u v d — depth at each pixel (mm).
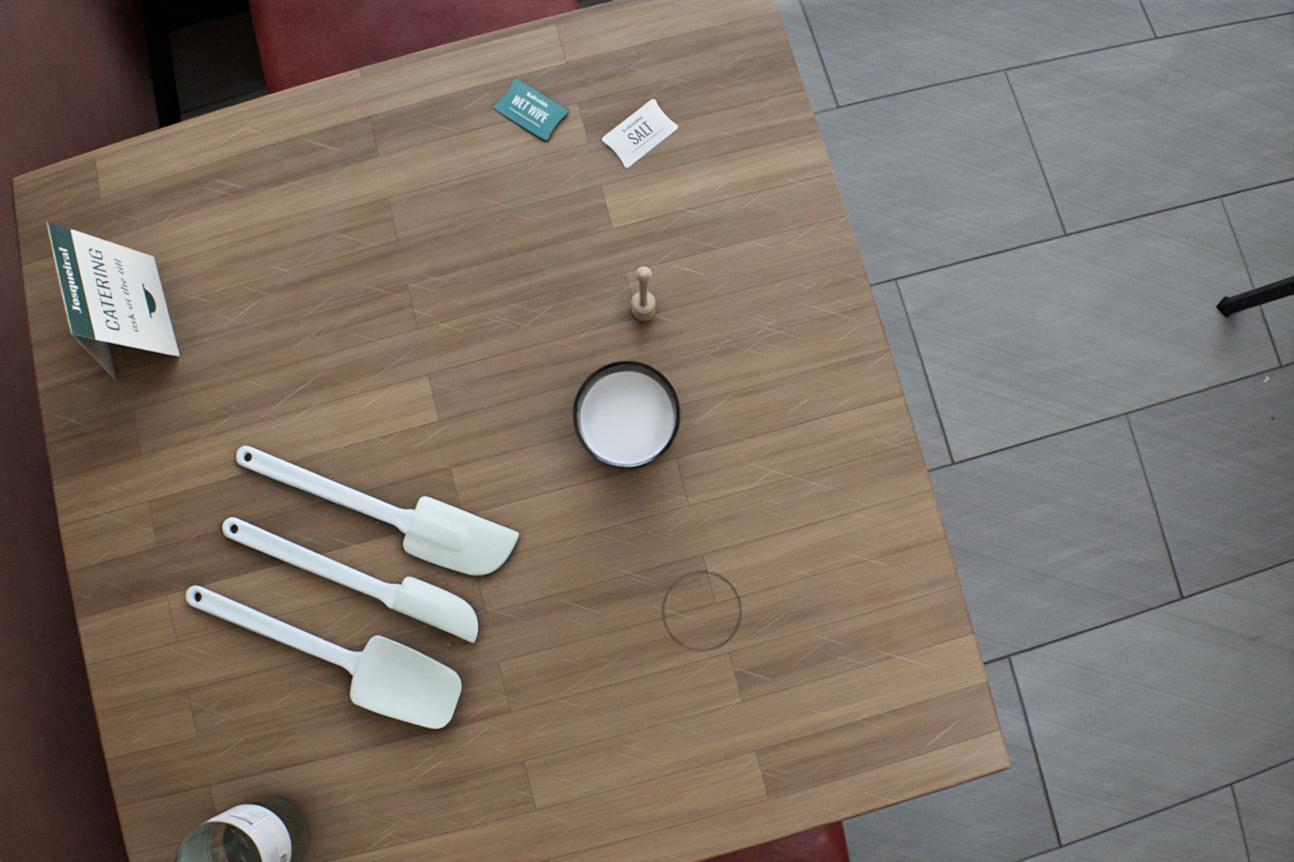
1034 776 1577
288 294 939
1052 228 1713
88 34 1429
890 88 1754
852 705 877
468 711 881
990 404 1668
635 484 909
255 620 887
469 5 1281
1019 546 1632
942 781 866
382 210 950
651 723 877
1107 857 1554
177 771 875
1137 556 1626
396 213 950
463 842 864
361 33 1278
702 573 896
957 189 1725
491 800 869
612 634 889
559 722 878
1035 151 1736
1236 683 1592
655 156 955
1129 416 1662
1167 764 1574
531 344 929
